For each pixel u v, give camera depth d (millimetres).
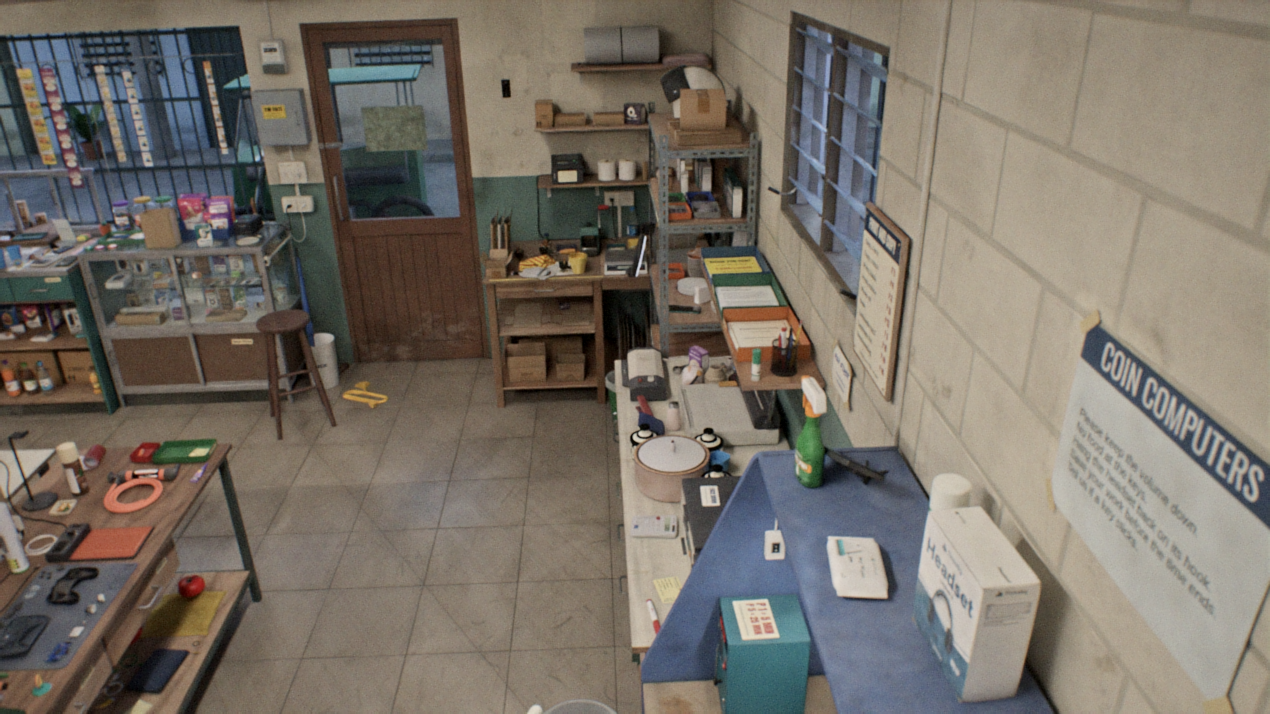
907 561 1667
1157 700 1100
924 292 1870
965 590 1318
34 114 4975
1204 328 991
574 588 3747
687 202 4044
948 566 1371
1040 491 1390
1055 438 1340
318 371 4922
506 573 3846
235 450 4830
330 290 5564
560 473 4550
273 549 4033
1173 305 1045
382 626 3564
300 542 4076
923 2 1804
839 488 1891
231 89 6814
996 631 1299
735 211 3791
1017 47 1410
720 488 2707
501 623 3565
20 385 5339
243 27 4895
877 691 1384
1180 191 1025
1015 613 1288
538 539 4058
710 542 2114
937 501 1536
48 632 2491
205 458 3304
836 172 2682
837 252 2773
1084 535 1255
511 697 3215
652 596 2539
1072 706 1310
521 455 4717
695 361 3716
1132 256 1127
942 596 1399
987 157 1539
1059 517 1333
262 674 3340
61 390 5291
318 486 4492
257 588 3688
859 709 1353
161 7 4835
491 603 3674
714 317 4002
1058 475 1324
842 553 1644
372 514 4263
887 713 1344
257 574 3874
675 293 4278
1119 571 1168
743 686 2090
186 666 3153
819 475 1878
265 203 7815
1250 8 900
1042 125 1342
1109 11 1155
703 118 3674
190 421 5136
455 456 4724
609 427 4962
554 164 5059
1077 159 1249
